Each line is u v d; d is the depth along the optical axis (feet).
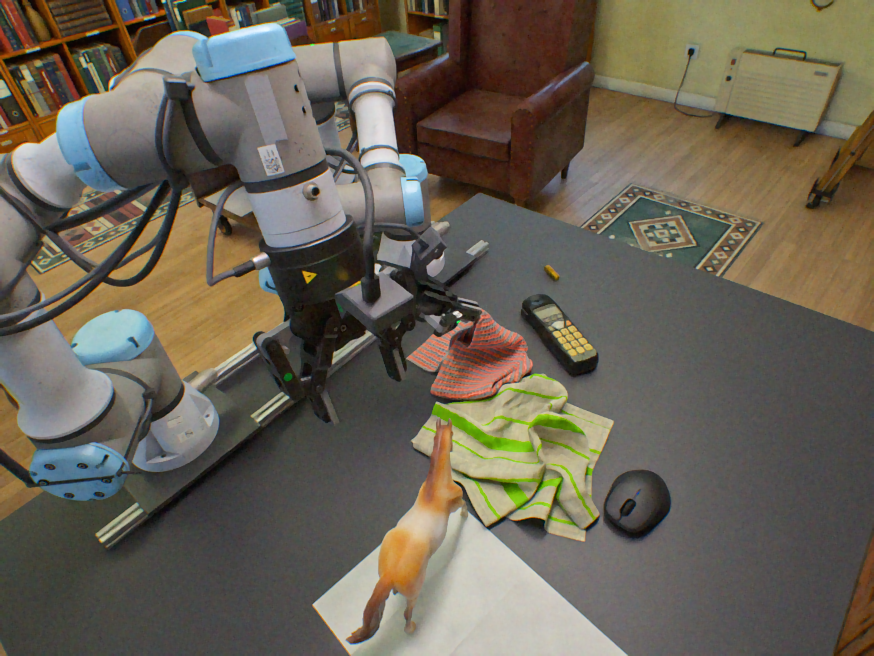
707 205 9.233
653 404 2.673
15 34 9.732
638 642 1.917
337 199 1.339
